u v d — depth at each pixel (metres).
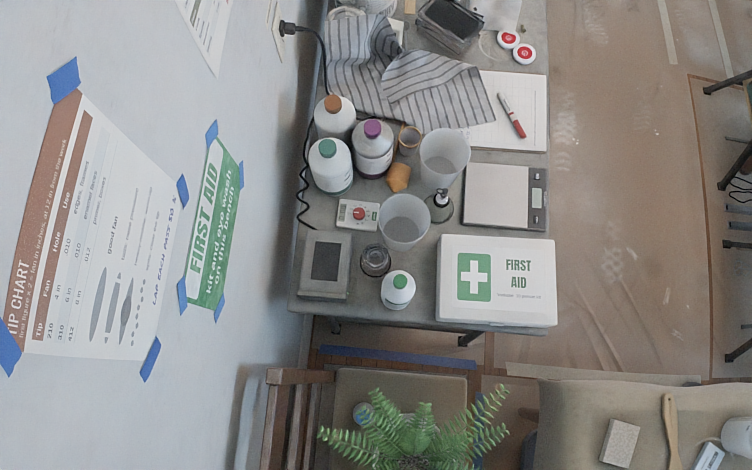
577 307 1.957
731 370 1.875
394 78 1.309
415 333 1.942
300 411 1.145
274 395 0.967
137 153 0.525
